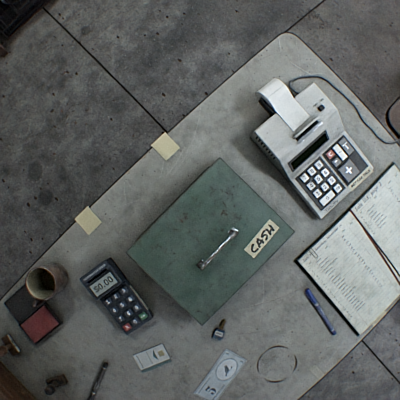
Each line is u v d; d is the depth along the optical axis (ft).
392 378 5.206
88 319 2.851
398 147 2.903
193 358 2.839
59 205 5.312
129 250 2.574
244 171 2.894
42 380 2.828
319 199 2.773
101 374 2.798
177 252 2.574
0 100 5.374
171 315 2.853
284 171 2.737
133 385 2.830
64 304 2.855
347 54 5.402
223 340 2.845
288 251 2.871
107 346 2.842
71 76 5.385
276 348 2.842
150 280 2.863
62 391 2.825
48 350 2.839
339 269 2.817
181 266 2.570
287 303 2.856
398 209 2.844
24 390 2.775
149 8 5.427
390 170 2.856
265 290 2.860
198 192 2.589
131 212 2.882
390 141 2.905
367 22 5.427
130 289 2.764
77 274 2.864
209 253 2.574
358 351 5.228
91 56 5.409
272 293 2.859
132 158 5.337
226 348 2.843
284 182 2.891
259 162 2.897
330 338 2.844
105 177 5.327
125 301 2.759
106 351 2.841
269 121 2.651
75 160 5.337
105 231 2.877
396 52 5.408
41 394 2.823
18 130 5.355
